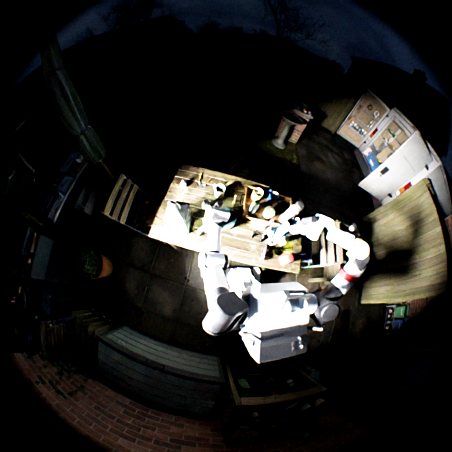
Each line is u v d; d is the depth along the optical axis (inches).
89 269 39.00
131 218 67.55
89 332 32.10
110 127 92.17
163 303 56.52
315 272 71.12
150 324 51.53
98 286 52.48
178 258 65.28
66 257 44.67
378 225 69.55
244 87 148.06
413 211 38.92
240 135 104.25
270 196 44.87
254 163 93.63
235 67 125.13
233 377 38.66
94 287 51.61
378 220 70.37
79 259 36.02
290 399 20.80
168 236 39.61
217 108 100.74
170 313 55.31
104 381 18.88
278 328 15.86
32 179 52.17
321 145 122.40
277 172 93.67
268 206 44.21
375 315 62.38
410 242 38.73
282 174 93.73
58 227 56.78
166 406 20.66
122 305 52.07
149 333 49.64
